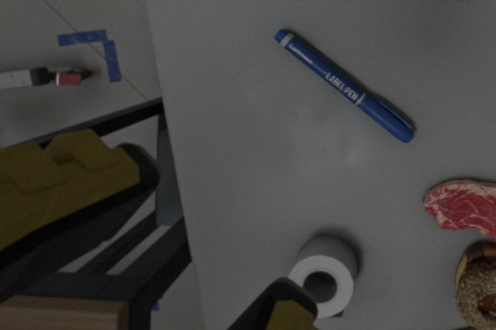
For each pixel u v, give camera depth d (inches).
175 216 37.69
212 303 11.73
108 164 2.94
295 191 11.52
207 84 11.22
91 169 2.80
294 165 11.46
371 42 11.22
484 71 11.36
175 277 16.15
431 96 11.38
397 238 11.69
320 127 11.38
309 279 11.35
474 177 11.60
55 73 42.07
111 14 45.79
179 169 11.39
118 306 13.02
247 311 3.23
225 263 11.64
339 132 11.41
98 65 46.22
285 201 11.53
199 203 11.49
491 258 11.33
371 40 11.22
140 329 14.13
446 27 11.23
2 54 45.89
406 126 11.08
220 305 11.74
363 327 11.89
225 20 11.09
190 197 11.47
